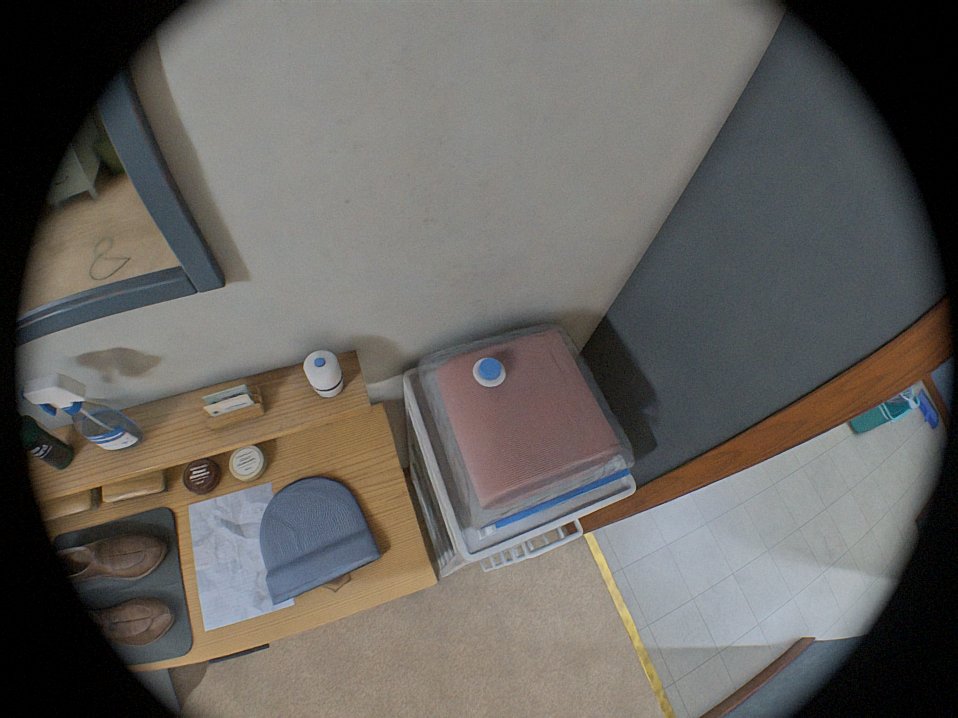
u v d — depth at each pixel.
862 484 1.888
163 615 0.646
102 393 0.586
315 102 0.374
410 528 0.830
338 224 0.512
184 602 0.689
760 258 0.609
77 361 0.510
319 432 0.903
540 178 0.571
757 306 0.636
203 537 0.757
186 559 0.732
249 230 0.467
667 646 1.425
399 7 0.328
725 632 1.469
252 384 0.698
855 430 2.056
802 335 0.574
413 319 0.750
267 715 1.149
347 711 1.199
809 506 1.789
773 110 0.515
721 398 0.756
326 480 0.842
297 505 0.805
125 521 0.738
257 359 0.677
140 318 0.503
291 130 0.388
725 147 0.608
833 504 1.810
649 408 0.969
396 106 0.409
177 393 0.667
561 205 0.635
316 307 0.626
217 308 0.548
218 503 0.795
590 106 0.493
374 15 0.326
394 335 0.771
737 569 1.603
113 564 0.656
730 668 1.400
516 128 0.486
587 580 1.518
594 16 0.392
